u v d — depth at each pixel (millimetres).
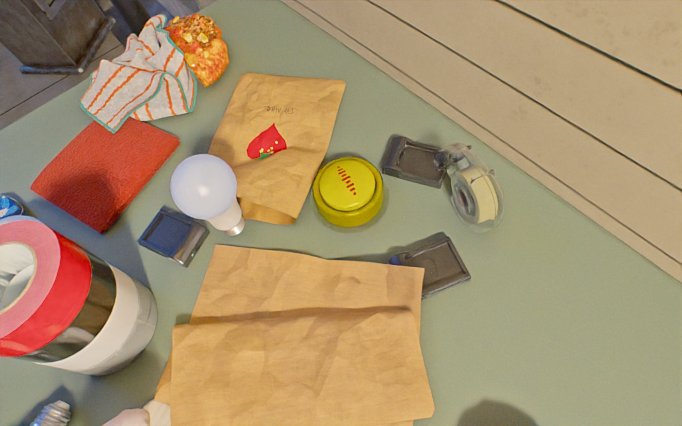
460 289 395
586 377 345
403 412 332
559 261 397
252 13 649
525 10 502
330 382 346
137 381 386
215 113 548
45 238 306
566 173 623
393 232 432
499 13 545
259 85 548
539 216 422
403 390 339
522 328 370
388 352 355
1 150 563
